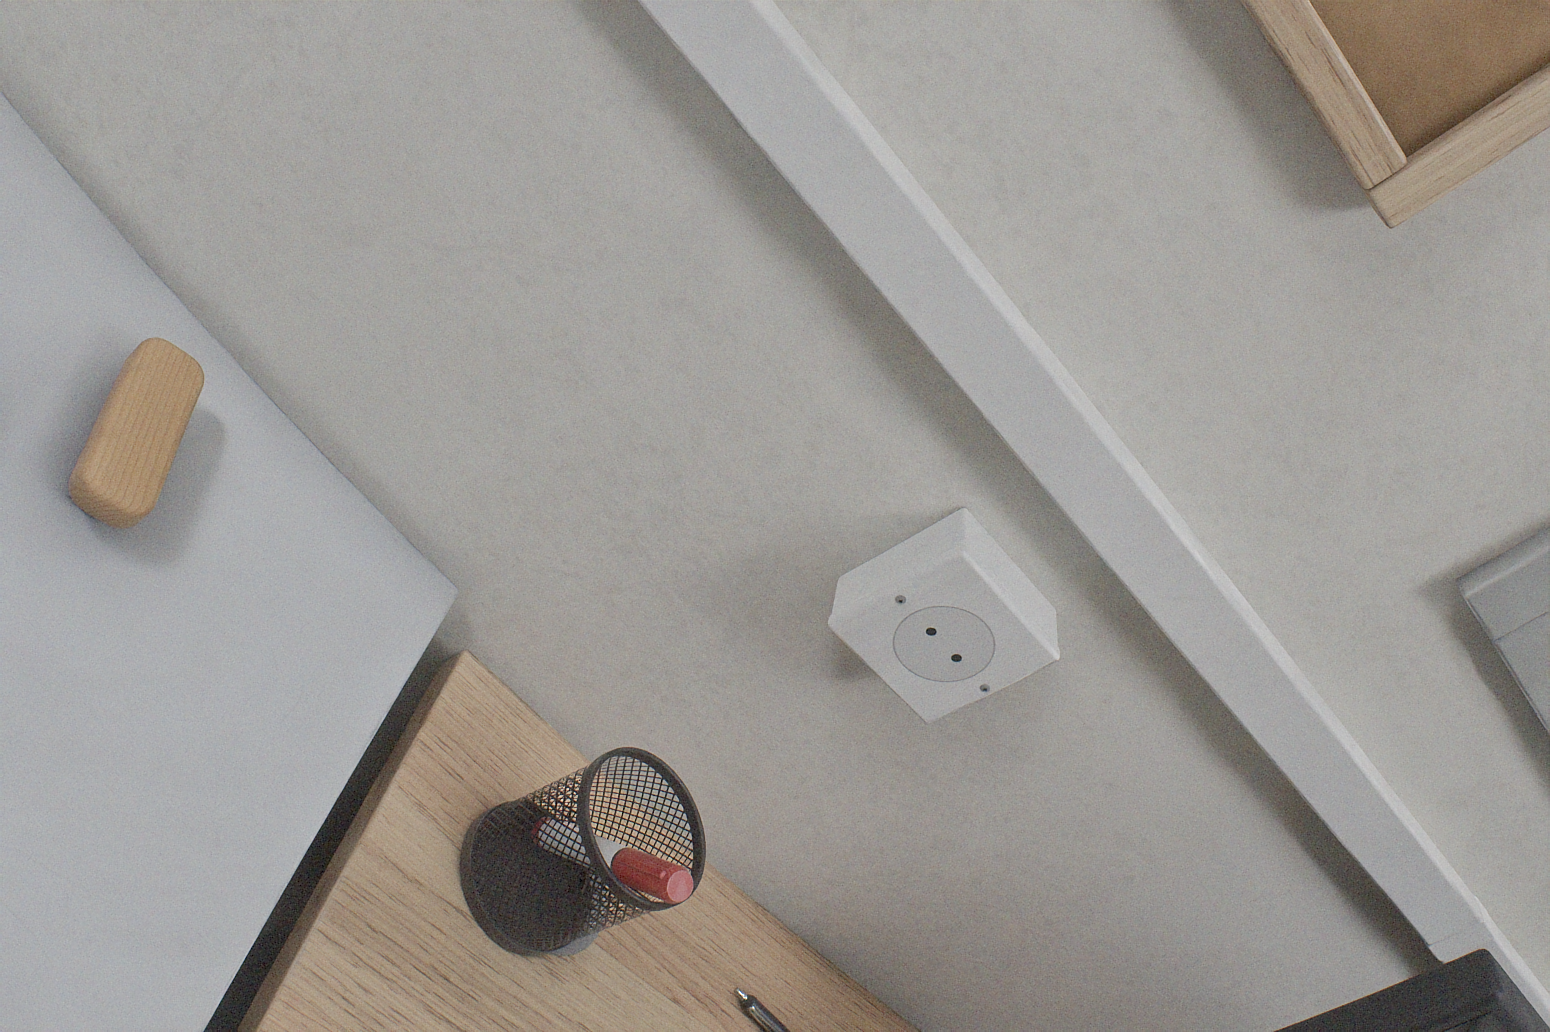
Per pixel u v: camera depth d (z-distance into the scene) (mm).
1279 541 572
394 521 624
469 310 566
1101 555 559
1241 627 568
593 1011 554
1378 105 467
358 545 581
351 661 535
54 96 545
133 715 426
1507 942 674
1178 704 619
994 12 485
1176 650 605
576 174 532
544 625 641
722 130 517
